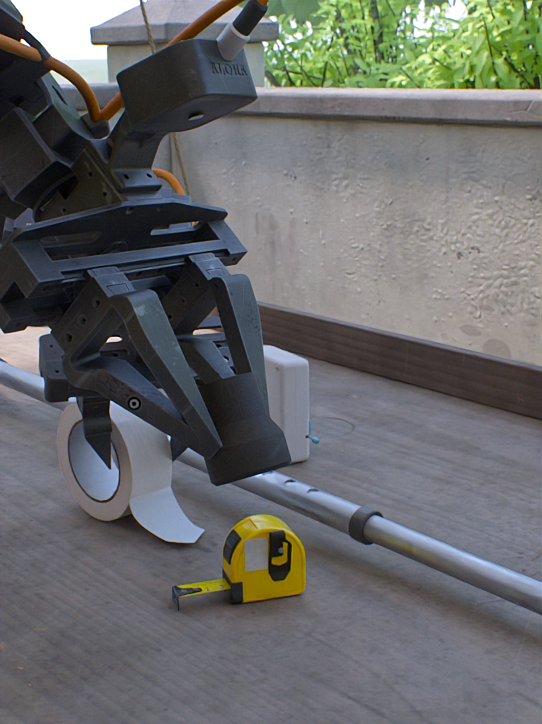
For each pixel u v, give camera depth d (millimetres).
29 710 643
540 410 1120
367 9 6158
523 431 1093
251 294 565
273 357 1007
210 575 805
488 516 896
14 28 515
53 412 1185
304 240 2597
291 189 2600
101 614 752
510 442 1063
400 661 685
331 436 1091
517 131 2088
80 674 679
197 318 580
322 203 2528
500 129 2117
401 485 964
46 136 537
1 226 701
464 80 4491
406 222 2342
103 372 516
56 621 744
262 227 2705
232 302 553
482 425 1113
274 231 2673
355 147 2418
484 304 2221
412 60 5116
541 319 2121
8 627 737
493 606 751
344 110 2400
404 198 2335
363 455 1037
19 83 542
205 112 518
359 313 2499
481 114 2124
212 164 2812
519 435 1082
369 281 2457
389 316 2429
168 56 490
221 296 555
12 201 553
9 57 530
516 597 717
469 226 2215
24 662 694
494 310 2204
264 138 2642
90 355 530
